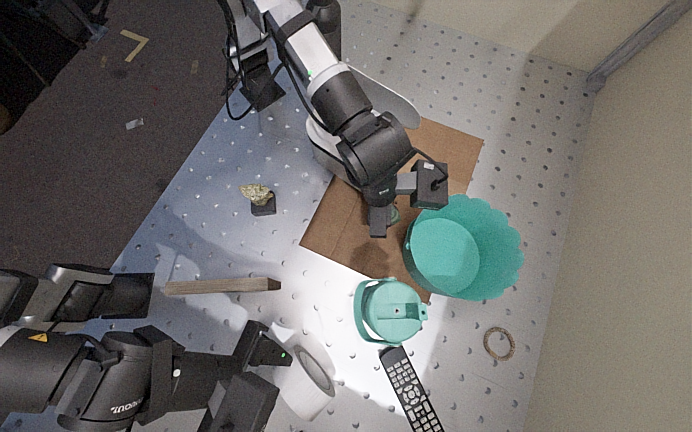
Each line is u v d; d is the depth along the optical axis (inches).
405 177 15.51
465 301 21.75
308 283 22.17
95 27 74.10
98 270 17.79
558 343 19.40
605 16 23.88
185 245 23.11
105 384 9.23
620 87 24.49
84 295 16.70
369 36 29.95
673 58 20.16
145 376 10.04
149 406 10.15
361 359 20.53
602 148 23.43
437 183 14.30
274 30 11.65
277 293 21.95
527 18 26.46
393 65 28.76
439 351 20.68
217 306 21.66
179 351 11.39
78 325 16.67
